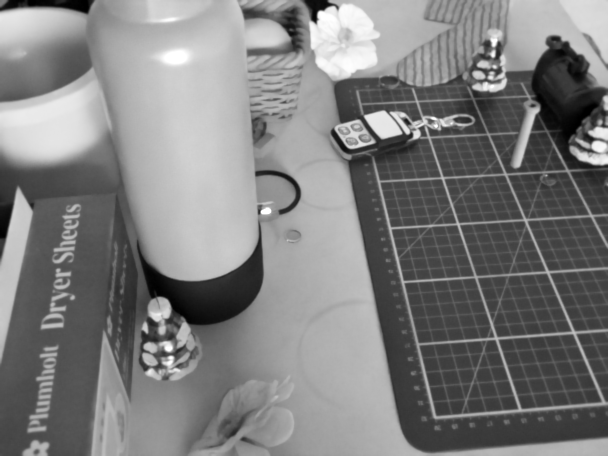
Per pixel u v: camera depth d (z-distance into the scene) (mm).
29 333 345
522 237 494
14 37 494
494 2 718
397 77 627
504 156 556
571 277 469
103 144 480
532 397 405
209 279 403
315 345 431
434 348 428
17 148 438
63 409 316
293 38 608
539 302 454
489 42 577
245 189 378
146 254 403
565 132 564
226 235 385
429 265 475
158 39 295
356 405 403
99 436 319
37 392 322
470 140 570
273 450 383
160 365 393
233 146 349
